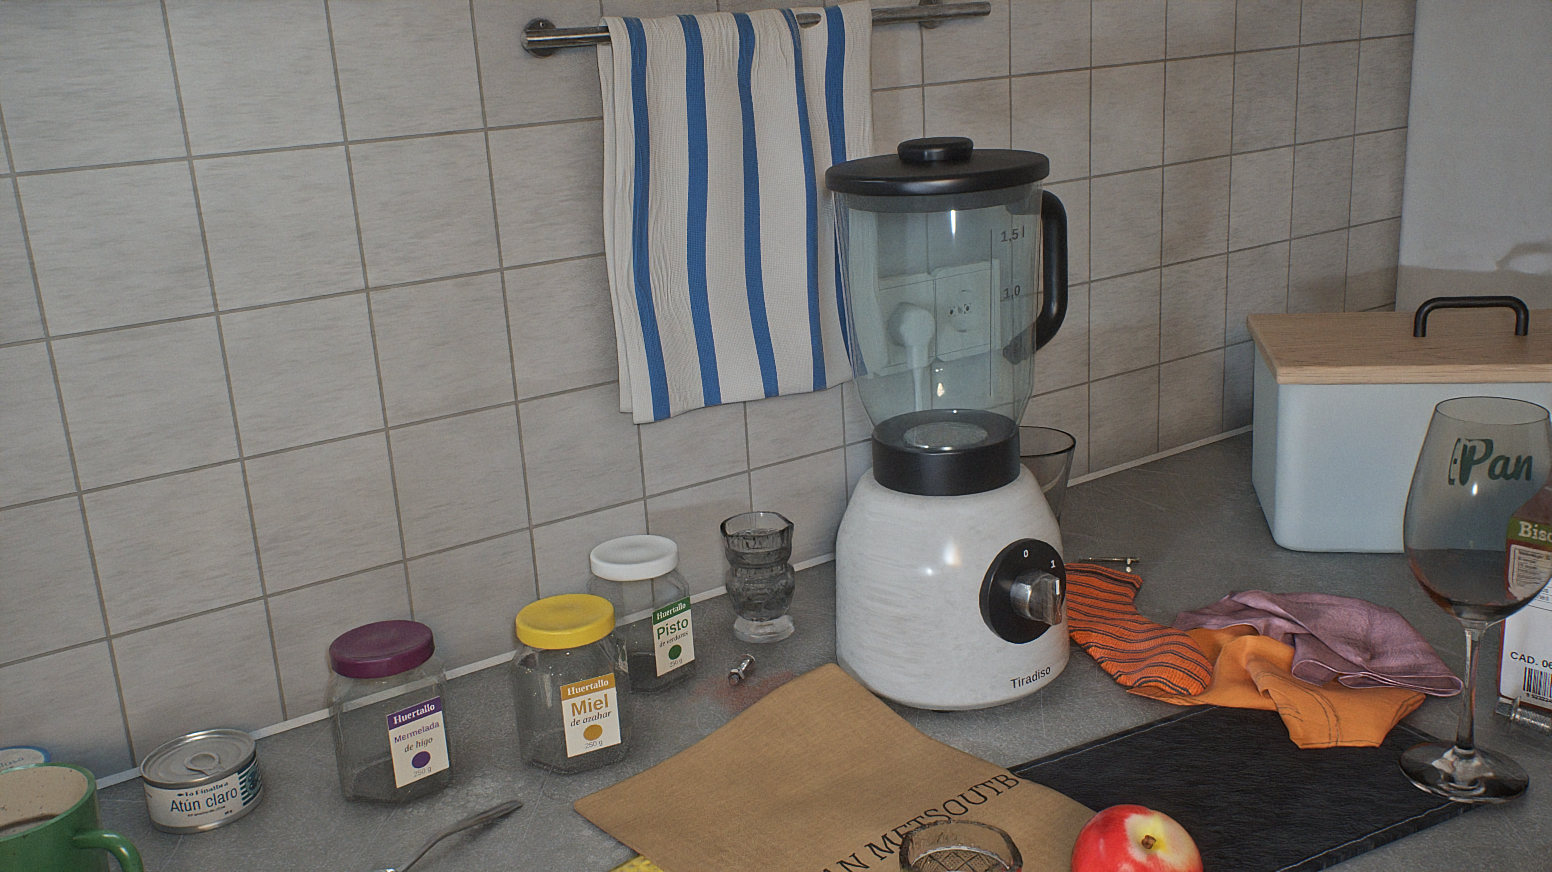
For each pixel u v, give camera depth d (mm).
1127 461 1473
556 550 1121
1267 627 1041
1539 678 943
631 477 1145
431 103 995
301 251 966
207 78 912
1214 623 1063
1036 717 977
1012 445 981
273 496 988
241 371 960
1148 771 894
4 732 923
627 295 1049
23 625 917
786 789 898
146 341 923
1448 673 979
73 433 910
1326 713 923
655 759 952
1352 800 851
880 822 848
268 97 934
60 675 935
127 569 945
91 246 894
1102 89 1348
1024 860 804
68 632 932
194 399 946
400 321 1013
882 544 975
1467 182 1586
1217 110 1442
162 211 913
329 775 958
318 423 995
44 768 795
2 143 857
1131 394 1456
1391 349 1214
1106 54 1342
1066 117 1330
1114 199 1386
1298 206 1543
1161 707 981
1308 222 1558
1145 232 1420
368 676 893
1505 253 1567
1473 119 1566
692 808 883
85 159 883
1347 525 1213
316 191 963
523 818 892
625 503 1147
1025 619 972
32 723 932
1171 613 1126
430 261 1017
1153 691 998
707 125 1055
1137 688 1003
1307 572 1189
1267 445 1279
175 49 898
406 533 1048
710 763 931
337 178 969
